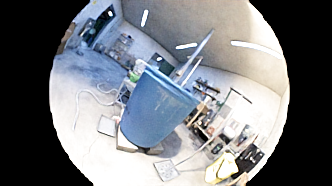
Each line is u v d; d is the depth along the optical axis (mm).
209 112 1949
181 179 423
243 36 748
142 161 502
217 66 2814
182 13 1320
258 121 894
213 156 1175
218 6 519
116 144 479
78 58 764
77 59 711
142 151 632
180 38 2750
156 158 637
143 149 668
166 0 953
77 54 759
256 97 1215
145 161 521
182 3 924
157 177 377
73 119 235
